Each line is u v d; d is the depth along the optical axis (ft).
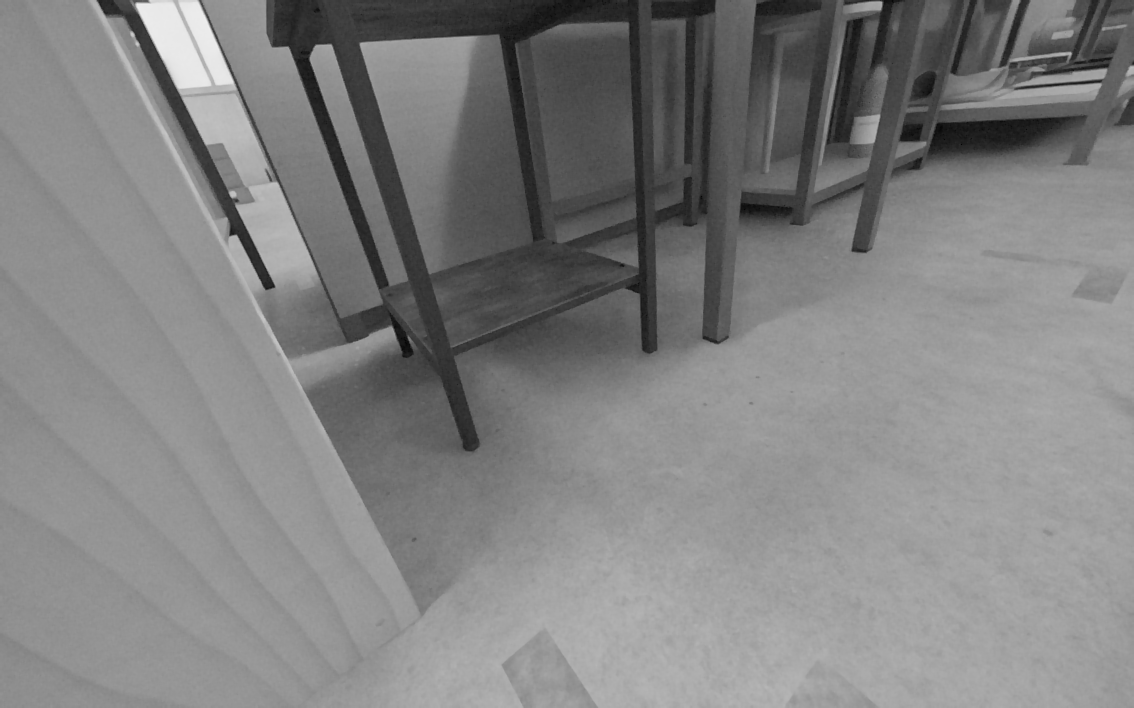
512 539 1.464
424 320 1.557
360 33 1.954
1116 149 4.914
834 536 1.321
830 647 1.070
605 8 3.083
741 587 1.225
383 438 2.046
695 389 2.056
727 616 1.164
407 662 1.170
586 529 1.460
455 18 1.944
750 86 4.674
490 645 1.179
